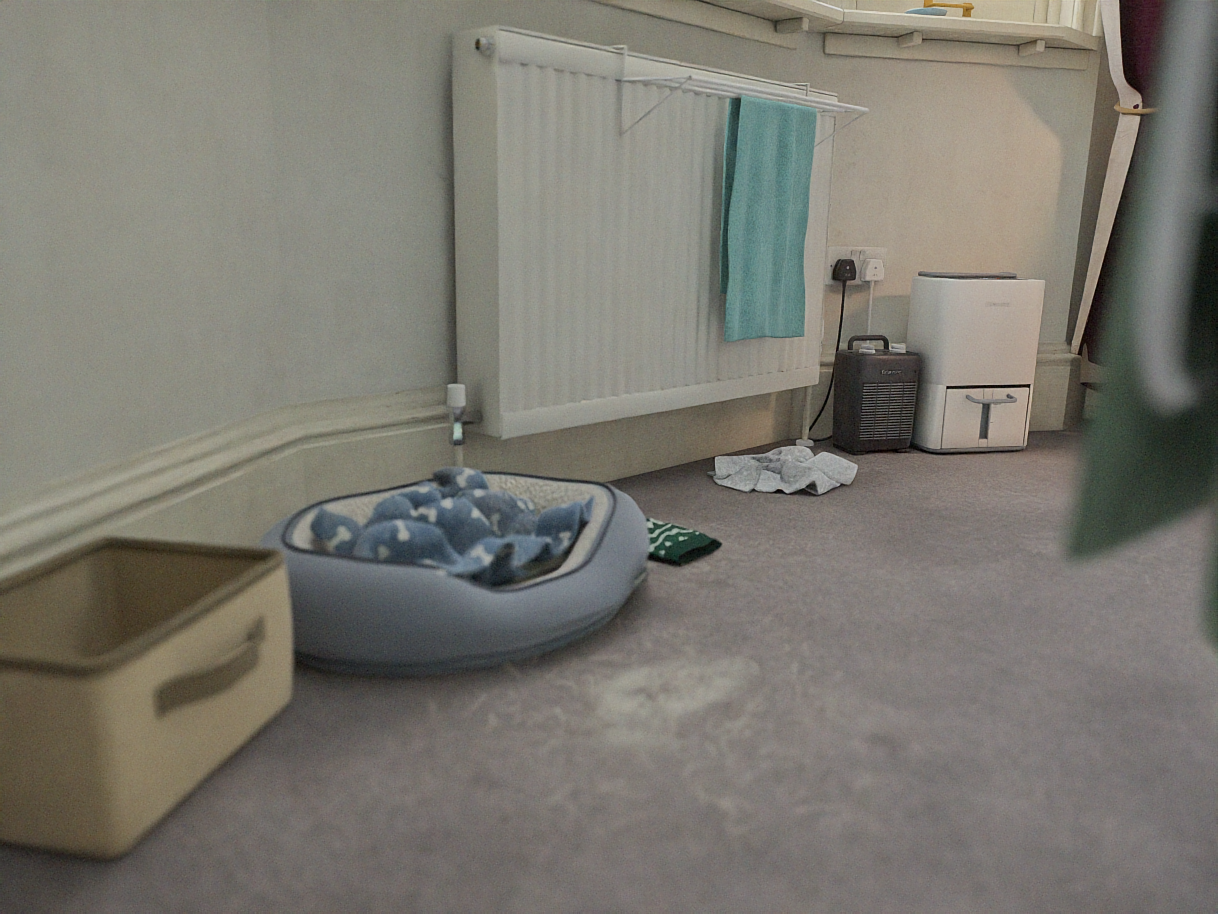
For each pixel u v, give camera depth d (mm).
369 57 1426
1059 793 869
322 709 996
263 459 1335
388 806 832
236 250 1276
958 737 963
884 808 841
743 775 889
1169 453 447
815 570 1432
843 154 2237
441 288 1585
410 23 1464
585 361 1656
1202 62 321
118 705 734
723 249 1809
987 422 2205
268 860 758
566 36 1680
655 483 1907
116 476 1068
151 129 1098
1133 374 407
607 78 1578
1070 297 2450
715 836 798
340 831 796
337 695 1026
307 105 1372
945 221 2329
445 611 1034
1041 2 2325
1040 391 2466
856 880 747
